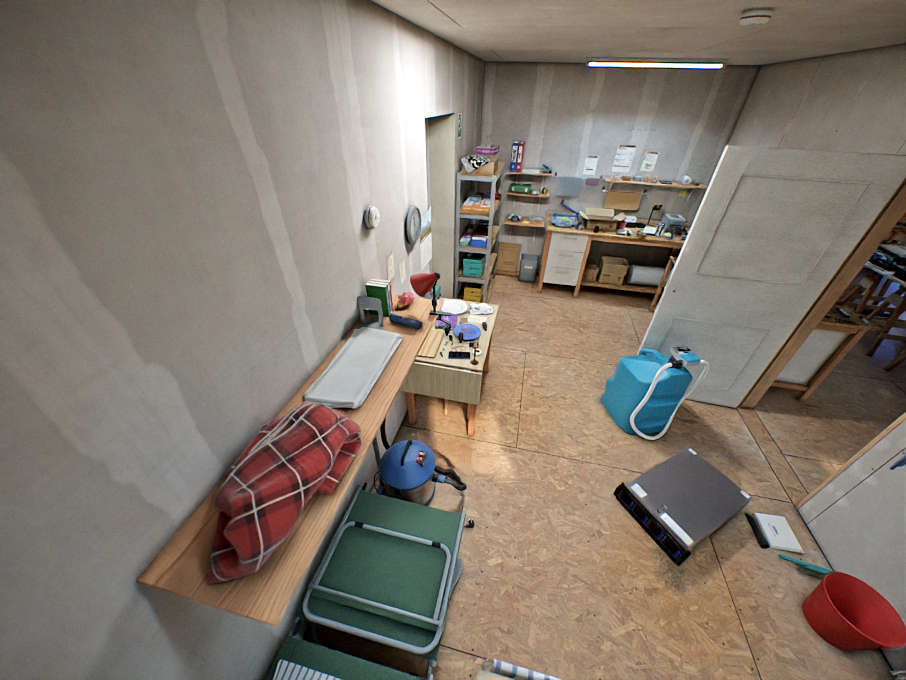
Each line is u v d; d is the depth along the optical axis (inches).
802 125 108.11
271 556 33.99
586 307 174.00
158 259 29.95
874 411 119.69
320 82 47.39
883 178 76.03
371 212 64.91
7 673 24.12
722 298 99.22
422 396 120.08
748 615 71.13
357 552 66.42
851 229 82.60
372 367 55.87
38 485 24.27
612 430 109.90
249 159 37.74
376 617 58.86
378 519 71.62
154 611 34.52
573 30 76.29
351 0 51.53
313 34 44.66
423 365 91.20
